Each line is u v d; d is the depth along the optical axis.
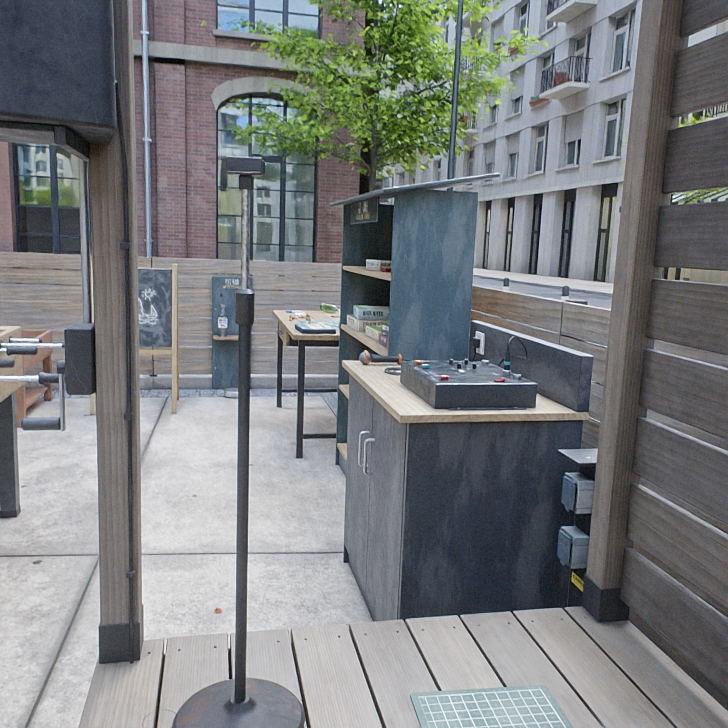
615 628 1.798
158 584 2.763
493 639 1.722
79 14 1.147
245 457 1.298
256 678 1.508
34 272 5.896
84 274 1.486
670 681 1.588
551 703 1.487
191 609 2.586
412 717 1.429
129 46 1.380
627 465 1.765
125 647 1.573
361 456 2.645
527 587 2.187
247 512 1.320
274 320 6.370
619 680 1.582
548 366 2.286
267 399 6.027
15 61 1.110
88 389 1.458
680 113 1.595
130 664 1.570
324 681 1.533
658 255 1.665
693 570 1.546
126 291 1.440
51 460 4.211
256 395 6.160
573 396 2.129
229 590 2.734
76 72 1.157
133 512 1.529
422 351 3.063
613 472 1.761
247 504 1.318
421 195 2.947
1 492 3.329
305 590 2.755
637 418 1.744
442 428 2.040
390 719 1.420
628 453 1.760
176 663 1.579
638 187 1.658
